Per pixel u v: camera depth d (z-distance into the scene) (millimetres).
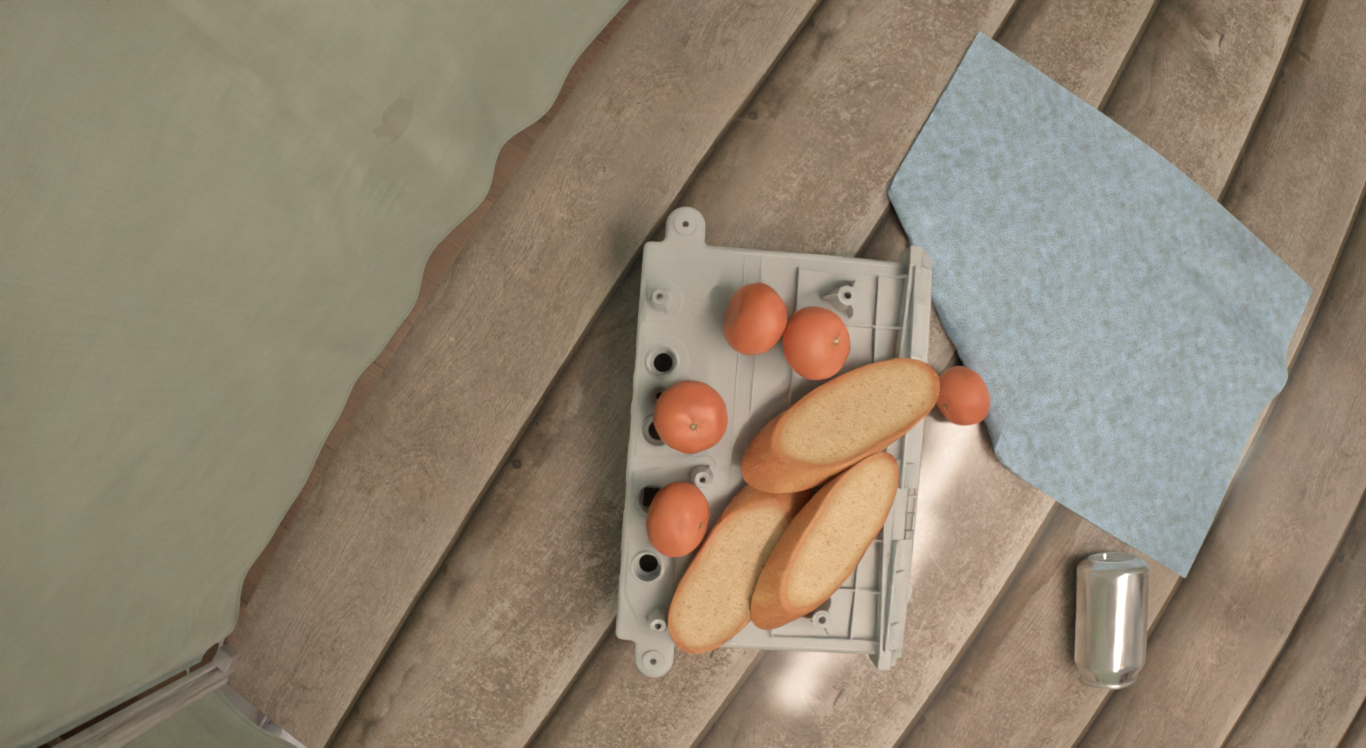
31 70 222
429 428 701
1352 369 703
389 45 433
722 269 615
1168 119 711
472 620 695
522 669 693
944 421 701
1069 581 696
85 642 460
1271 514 698
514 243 706
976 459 700
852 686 693
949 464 700
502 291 705
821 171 709
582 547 697
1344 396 702
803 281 615
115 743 510
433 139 548
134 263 331
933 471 699
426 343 703
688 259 615
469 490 699
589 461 700
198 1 279
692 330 613
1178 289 690
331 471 699
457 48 518
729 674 693
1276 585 695
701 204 708
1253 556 696
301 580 696
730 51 713
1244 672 692
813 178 708
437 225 672
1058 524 698
